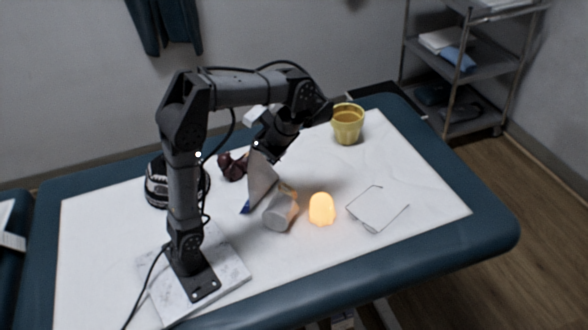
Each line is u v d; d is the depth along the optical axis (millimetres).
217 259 978
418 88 2442
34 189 2271
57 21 1803
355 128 1204
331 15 2197
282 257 989
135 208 1140
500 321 1566
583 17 1704
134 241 1057
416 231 1016
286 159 1240
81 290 965
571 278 1671
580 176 1925
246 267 957
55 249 1063
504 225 1012
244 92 761
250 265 979
